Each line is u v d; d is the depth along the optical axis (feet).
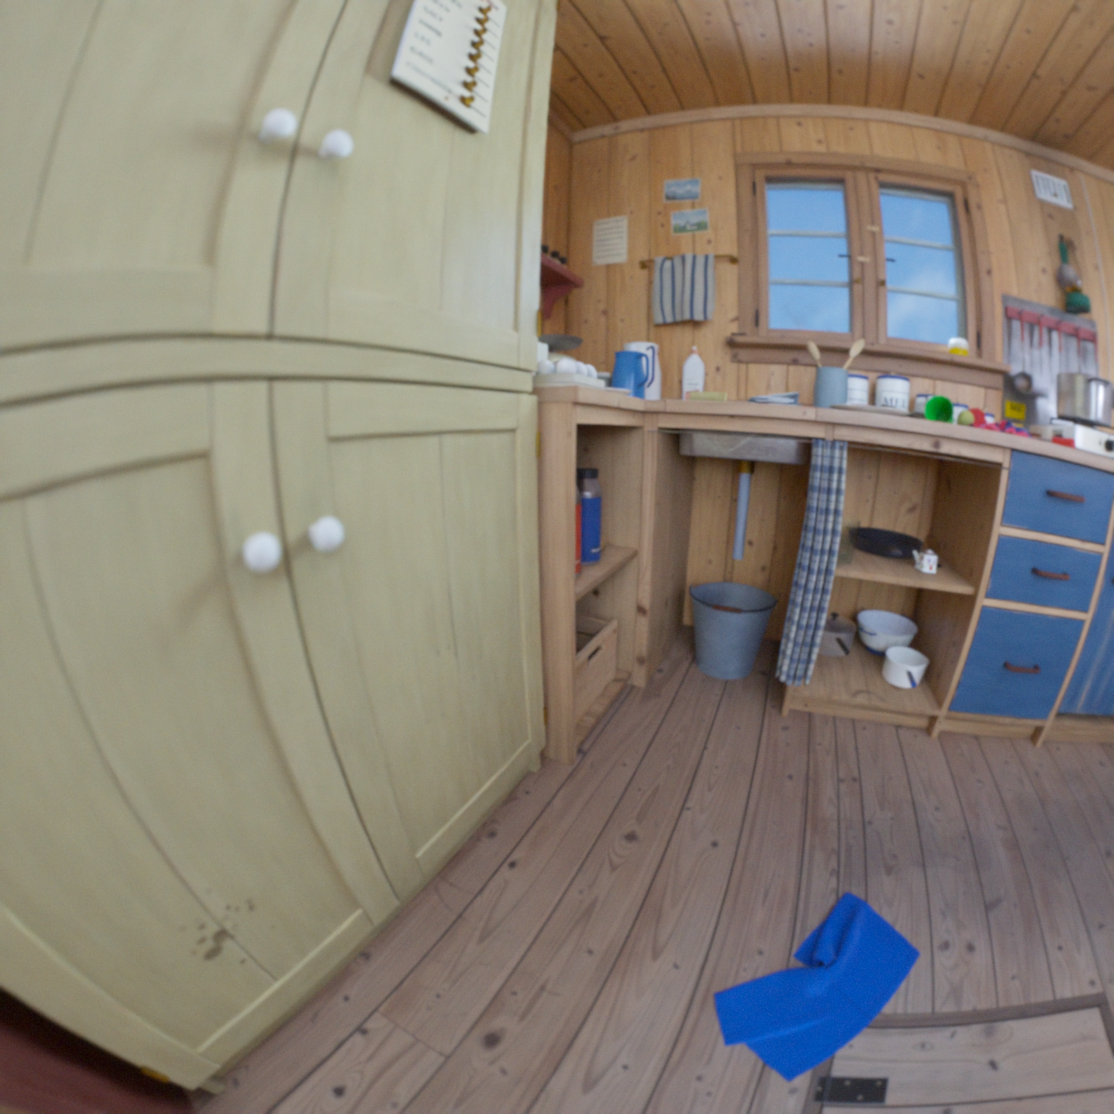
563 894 2.234
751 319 4.667
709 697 4.367
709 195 4.419
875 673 4.066
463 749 2.311
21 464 0.430
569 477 2.742
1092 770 2.310
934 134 2.913
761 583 5.498
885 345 3.944
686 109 4.026
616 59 3.096
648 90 3.682
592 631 4.394
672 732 3.830
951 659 3.333
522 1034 1.346
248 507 1.106
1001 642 2.947
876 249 3.849
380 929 1.808
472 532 2.202
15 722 0.403
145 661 0.826
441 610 2.053
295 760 1.305
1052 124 1.686
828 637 4.418
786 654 3.718
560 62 3.145
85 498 0.635
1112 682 2.395
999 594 2.889
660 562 4.464
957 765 2.979
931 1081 0.693
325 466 1.351
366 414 1.476
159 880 0.725
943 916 1.680
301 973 1.150
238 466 1.053
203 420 0.922
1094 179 1.910
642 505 4.069
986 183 2.866
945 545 3.904
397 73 0.991
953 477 3.783
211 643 1.035
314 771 1.383
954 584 3.156
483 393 2.080
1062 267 2.724
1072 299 2.661
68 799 0.510
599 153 4.738
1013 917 1.432
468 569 2.210
